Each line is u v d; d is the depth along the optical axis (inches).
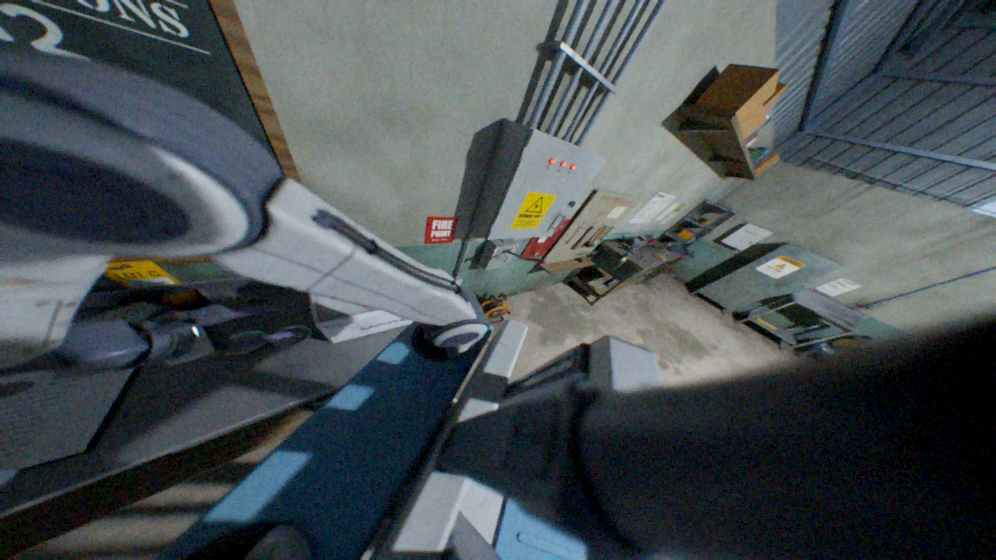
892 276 108.30
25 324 5.47
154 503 31.85
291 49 17.10
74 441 16.75
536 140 28.02
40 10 11.82
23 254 3.91
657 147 54.72
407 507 8.17
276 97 18.70
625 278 92.26
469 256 53.74
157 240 3.94
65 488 15.24
